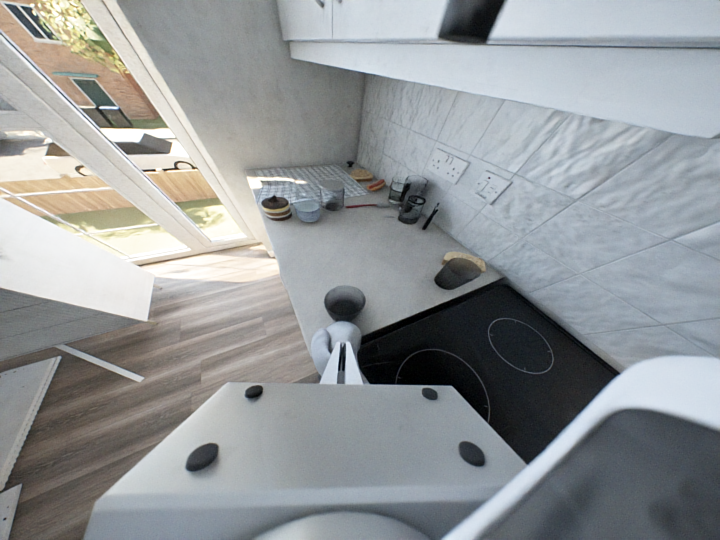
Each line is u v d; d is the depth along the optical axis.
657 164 0.300
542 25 0.153
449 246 0.668
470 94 0.489
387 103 0.751
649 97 0.135
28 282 0.647
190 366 1.018
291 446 0.050
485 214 0.572
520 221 0.497
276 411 0.062
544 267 0.488
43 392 0.886
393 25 0.266
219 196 1.228
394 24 0.264
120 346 1.052
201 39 0.578
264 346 1.121
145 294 1.098
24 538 0.639
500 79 0.202
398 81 0.668
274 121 0.822
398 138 0.769
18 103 0.666
